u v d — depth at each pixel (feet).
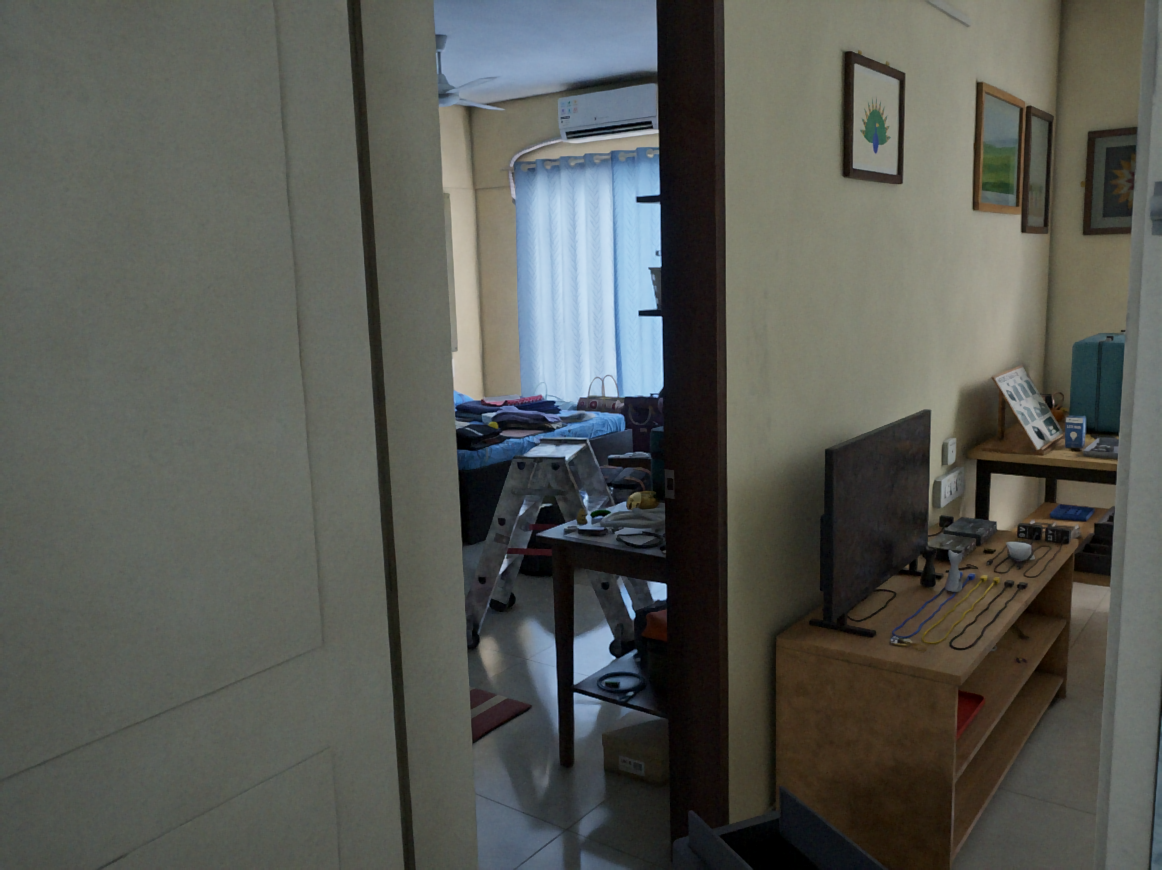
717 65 6.811
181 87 2.978
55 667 2.784
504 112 25.275
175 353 3.022
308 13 3.348
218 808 3.265
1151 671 2.277
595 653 12.557
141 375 2.936
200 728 3.193
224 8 3.079
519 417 19.573
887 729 7.643
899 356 10.171
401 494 3.967
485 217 26.292
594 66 21.221
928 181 10.489
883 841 7.807
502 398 22.333
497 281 26.377
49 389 2.717
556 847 8.376
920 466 9.414
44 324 2.694
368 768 3.825
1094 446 12.163
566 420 20.702
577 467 13.558
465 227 26.172
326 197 3.465
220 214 3.117
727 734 7.685
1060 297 15.277
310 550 3.509
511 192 25.386
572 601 9.497
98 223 2.798
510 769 9.707
